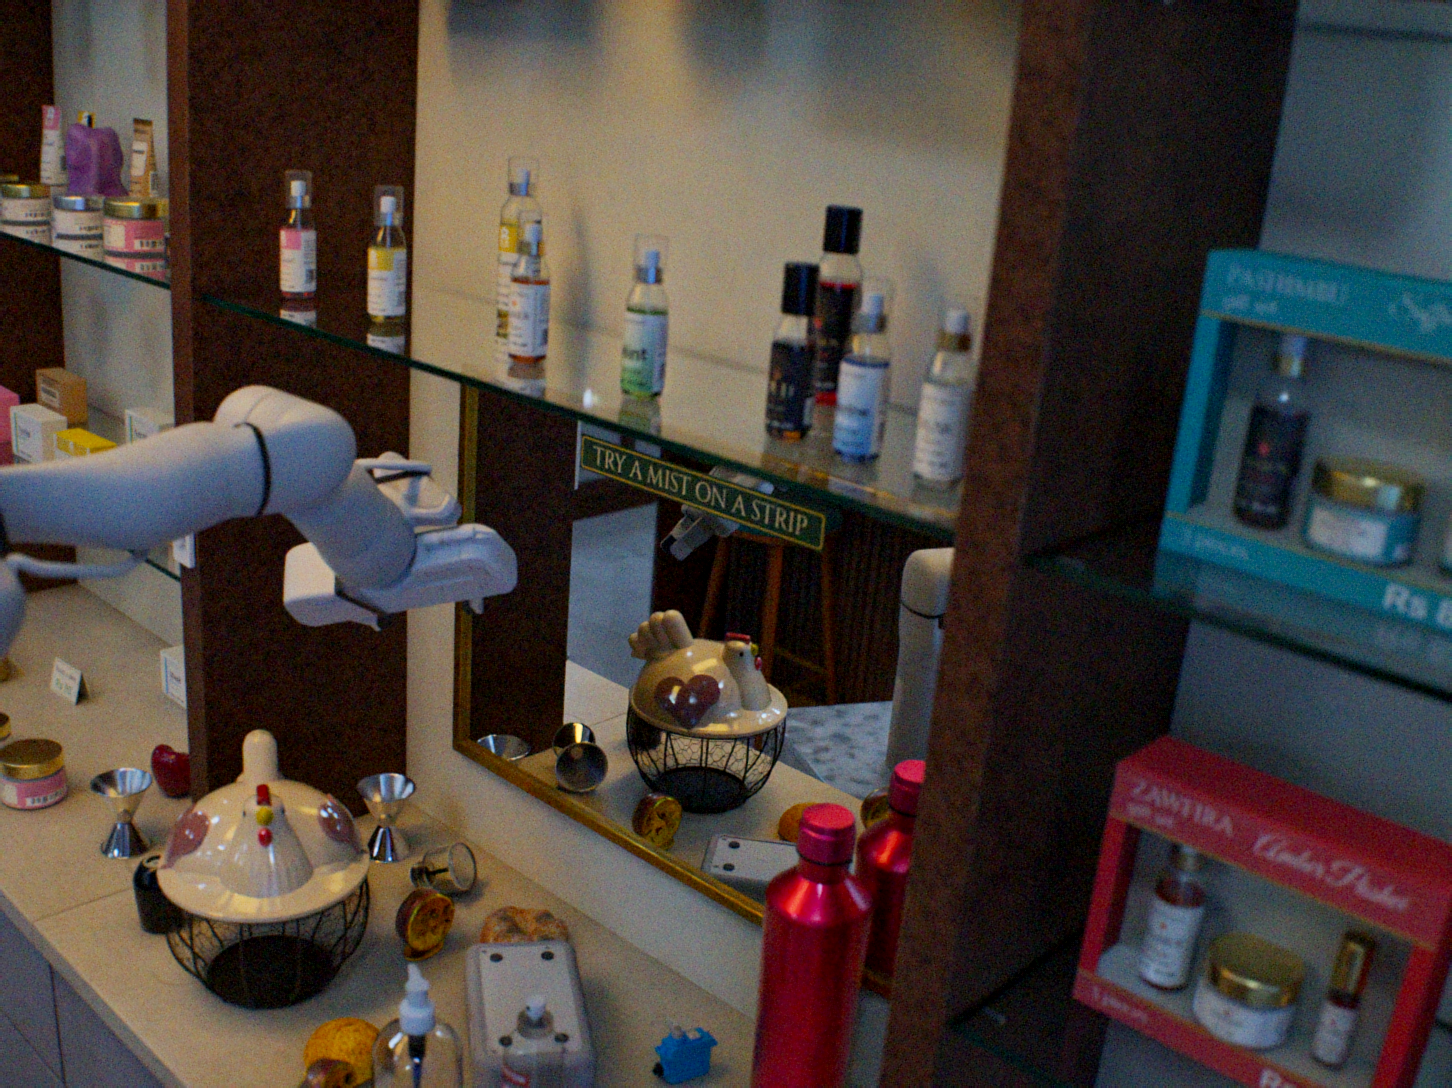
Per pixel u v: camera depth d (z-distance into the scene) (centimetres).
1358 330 72.0
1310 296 73.4
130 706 188.6
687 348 127.1
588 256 133.5
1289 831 79.5
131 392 202.7
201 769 150.6
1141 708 96.7
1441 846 78.9
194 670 147.4
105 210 153.4
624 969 143.4
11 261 206.4
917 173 107.7
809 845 115.5
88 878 149.5
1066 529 81.5
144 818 162.2
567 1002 129.1
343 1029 124.9
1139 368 82.9
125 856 153.8
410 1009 106.9
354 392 150.9
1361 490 73.3
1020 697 82.9
